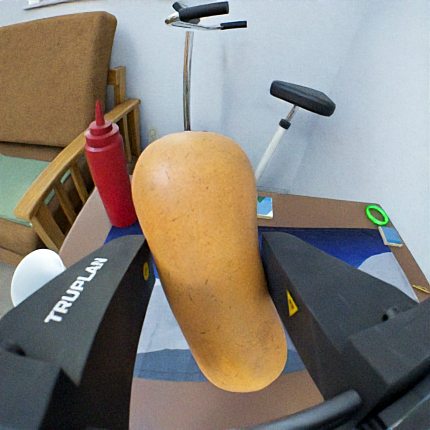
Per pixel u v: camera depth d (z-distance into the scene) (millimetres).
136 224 272
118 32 577
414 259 469
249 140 1232
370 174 747
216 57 855
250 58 909
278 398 170
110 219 236
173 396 127
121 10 510
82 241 199
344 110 966
